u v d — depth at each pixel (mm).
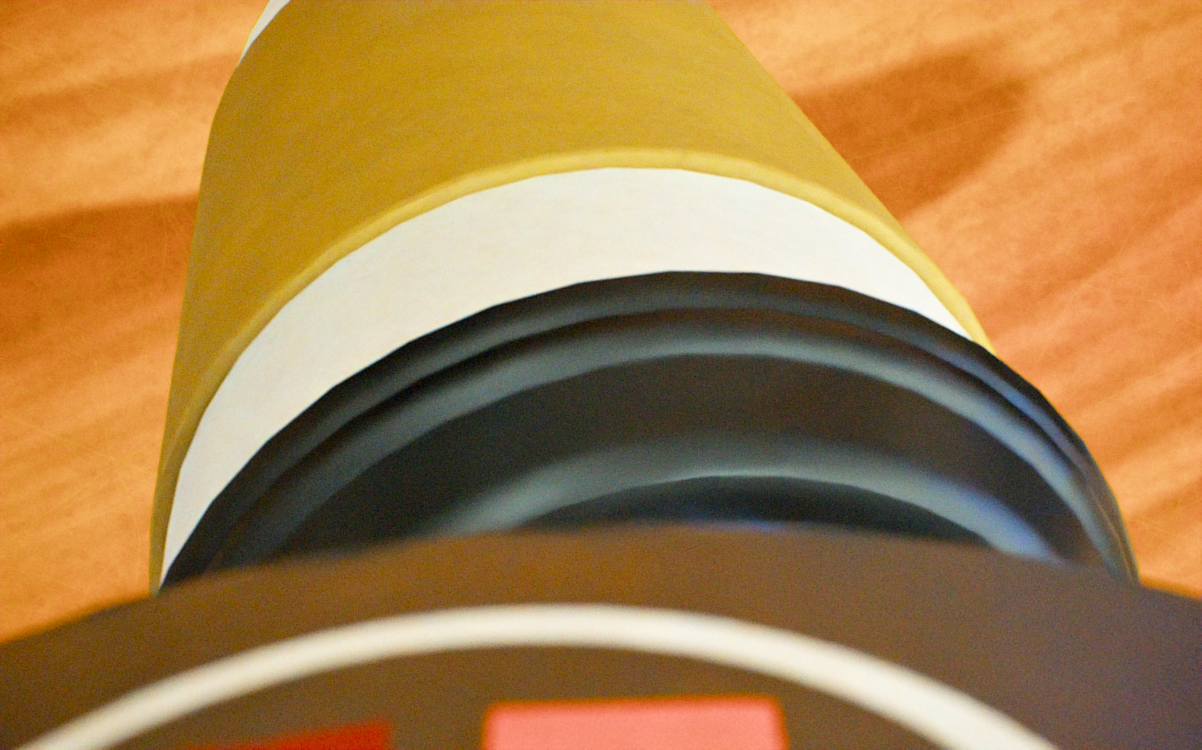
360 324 169
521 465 154
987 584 56
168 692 52
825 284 163
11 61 405
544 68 194
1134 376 456
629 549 57
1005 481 163
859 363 161
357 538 156
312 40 216
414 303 168
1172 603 58
